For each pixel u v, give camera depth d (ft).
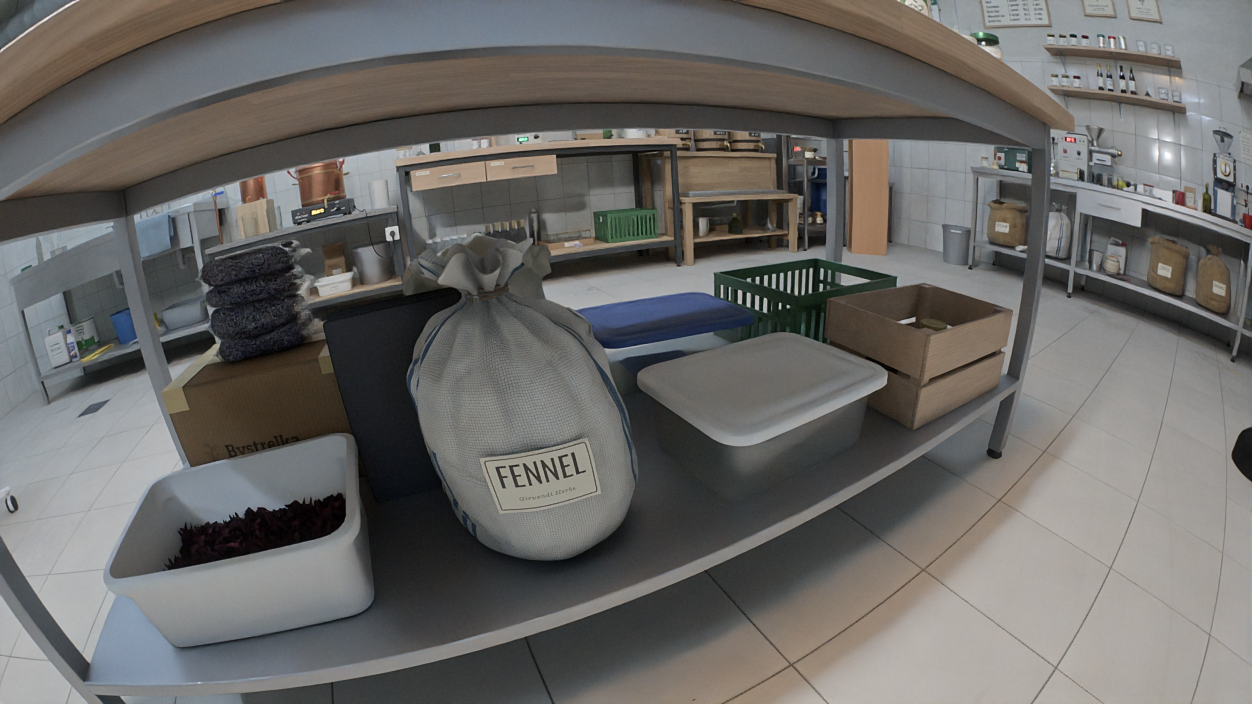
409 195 9.970
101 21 0.421
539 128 3.091
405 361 2.100
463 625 1.540
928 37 1.274
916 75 1.533
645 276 10.116
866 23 1.210
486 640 1.512
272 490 1.925
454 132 2.879
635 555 1.858
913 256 11.536
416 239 10.356
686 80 2.462
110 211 1.857
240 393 2.064
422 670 2.044
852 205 11.661
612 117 3.261
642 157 11.582
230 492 1.823
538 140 9.348
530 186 11.020
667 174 10.894
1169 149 4.784
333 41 0.823
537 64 1.897
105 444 4.189
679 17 1.117
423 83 1.926
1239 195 3.156
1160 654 1.039
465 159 8.353
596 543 1.839
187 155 1.903
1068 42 6.288
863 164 10.919
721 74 2.280
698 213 13.037
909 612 2.087
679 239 10.674
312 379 2.190
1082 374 4.270
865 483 2.165
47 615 0.798
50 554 2.155
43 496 2.903
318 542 1.350
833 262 4.311
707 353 2.643
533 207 11.218
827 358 2.466
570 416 1.581
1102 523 2.151
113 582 0.988
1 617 1.229
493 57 1.684
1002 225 8.985
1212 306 4.077
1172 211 4.524
